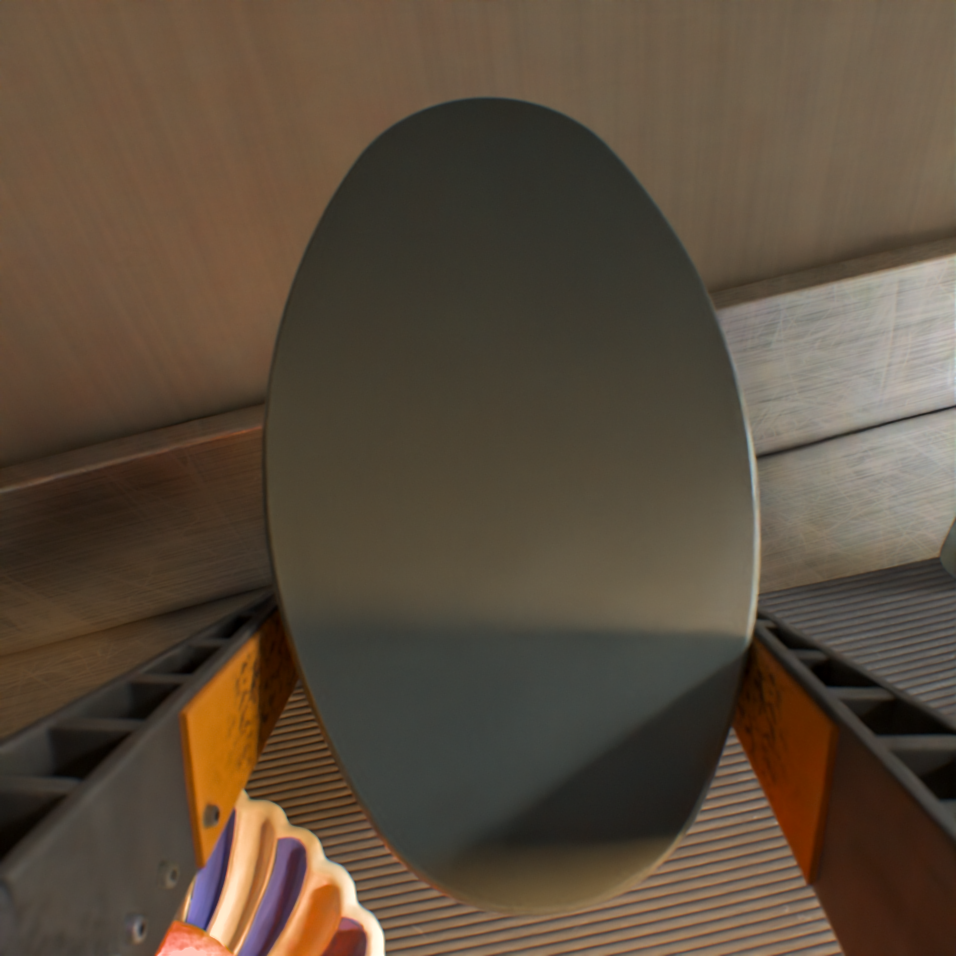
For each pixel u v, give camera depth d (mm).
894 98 296
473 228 123
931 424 392
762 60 274
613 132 281
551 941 240
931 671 289
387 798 98
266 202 269
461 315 118
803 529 353
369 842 271
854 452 385
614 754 100
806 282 326
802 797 87
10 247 258
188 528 334
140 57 229
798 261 341
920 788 65
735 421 113
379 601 105
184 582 356
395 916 252
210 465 313
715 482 110
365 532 108
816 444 393
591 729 100
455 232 122
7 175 242
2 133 233
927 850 61
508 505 109
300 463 111
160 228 267
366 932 209
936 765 74
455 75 255
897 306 341
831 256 343
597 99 271
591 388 115
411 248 122
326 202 274
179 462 308
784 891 241
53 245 262
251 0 226
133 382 305
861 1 267
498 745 100
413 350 116
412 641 104
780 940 230
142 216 262
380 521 109
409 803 98
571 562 107
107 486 308
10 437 309
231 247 277
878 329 348
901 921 65
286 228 277
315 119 254
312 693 102
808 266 344
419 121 129
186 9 223
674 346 117
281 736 307
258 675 107
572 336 117
